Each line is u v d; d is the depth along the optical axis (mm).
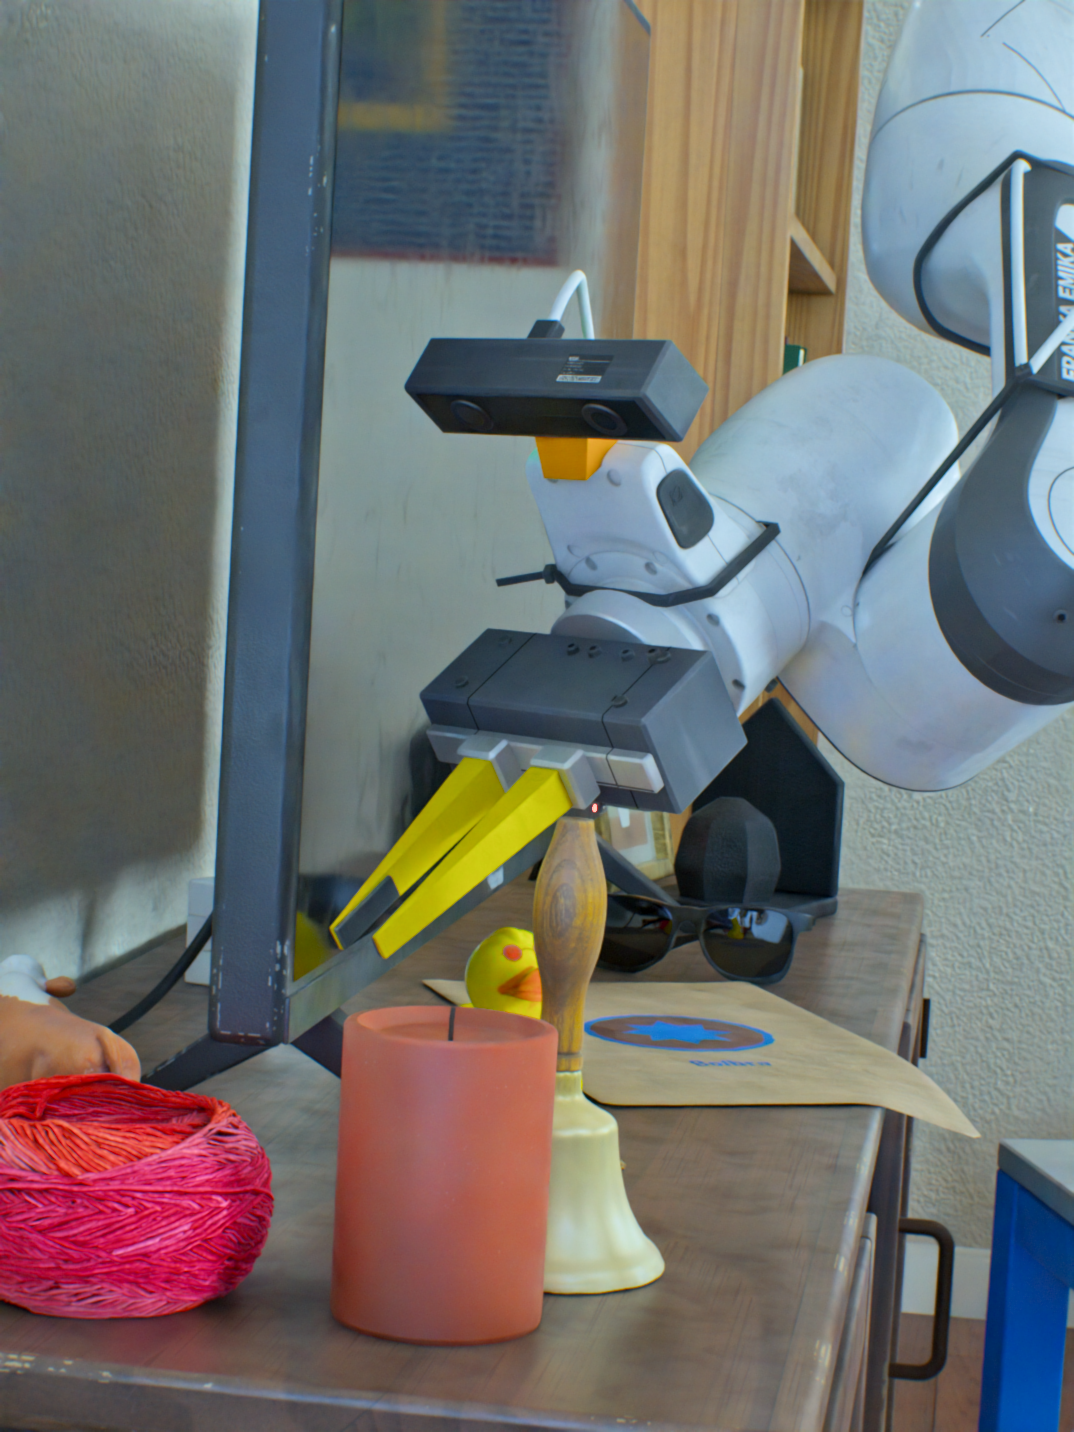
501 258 1428
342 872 1165
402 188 1190
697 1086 1373
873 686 1179
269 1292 986
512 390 1095
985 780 3194
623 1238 1026
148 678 1709
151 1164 939
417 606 1280
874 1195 1755
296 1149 1201
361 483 1152
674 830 2310
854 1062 1454
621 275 1865
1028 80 1299
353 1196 945
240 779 1079
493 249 1405
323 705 1112
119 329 1607
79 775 1591
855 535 1182
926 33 1332
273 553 1071
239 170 1830
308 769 1095
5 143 1406
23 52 1421
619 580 1149
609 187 1784
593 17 1673
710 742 1102
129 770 1683
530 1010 1267
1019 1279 1578
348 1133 949
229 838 1081
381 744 1224
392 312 1187
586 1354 936
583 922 1025
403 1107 932
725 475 1172
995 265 1210
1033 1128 3211
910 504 1178
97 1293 936
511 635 1163
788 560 1153
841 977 1728
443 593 1338
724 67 2266
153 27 1629
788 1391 908
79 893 1605
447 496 1332
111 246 1582
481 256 1375
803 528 1165
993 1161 3220
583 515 1137
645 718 1075
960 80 1301
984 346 1291
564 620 1144
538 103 1505
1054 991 3198
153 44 1632
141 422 1660
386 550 1207
